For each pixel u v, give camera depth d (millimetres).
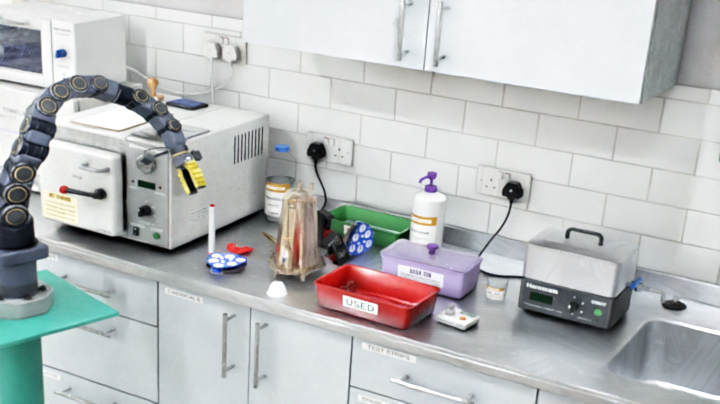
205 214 3053
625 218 2870
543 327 2650
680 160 2754
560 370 2445
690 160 2742
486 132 2984
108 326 3050
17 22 3200
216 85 3366
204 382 2941
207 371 2923
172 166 2875
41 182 3047
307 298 2743
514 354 2508
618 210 2873
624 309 2706
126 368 3068
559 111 2866
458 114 3007
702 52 2656
